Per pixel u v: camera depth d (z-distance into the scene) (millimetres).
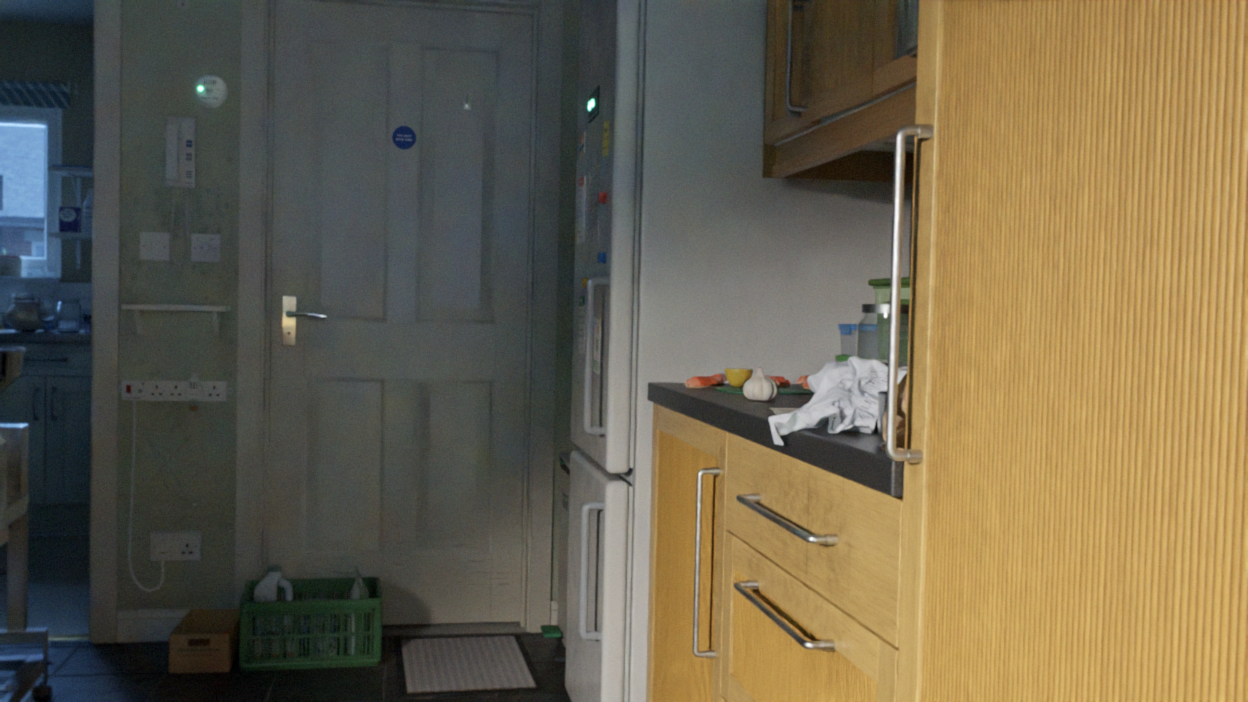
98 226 3701
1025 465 1016
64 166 5676
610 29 2626
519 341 4053
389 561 4006
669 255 2579
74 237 5699
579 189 3017
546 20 3919
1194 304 801
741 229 2605
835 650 1454
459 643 3825
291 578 3951
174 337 3768
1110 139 901
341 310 3954
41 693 3226
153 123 3733
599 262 2632
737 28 2586
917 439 1221
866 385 1595
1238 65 763
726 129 2590
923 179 1217
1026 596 1010
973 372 1114
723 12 2579
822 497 1495
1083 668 924
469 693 3347
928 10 1212
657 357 2583
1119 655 880
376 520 4003
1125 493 876
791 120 2314
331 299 3943
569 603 3116
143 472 3767
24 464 3236
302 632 3531
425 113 3980
